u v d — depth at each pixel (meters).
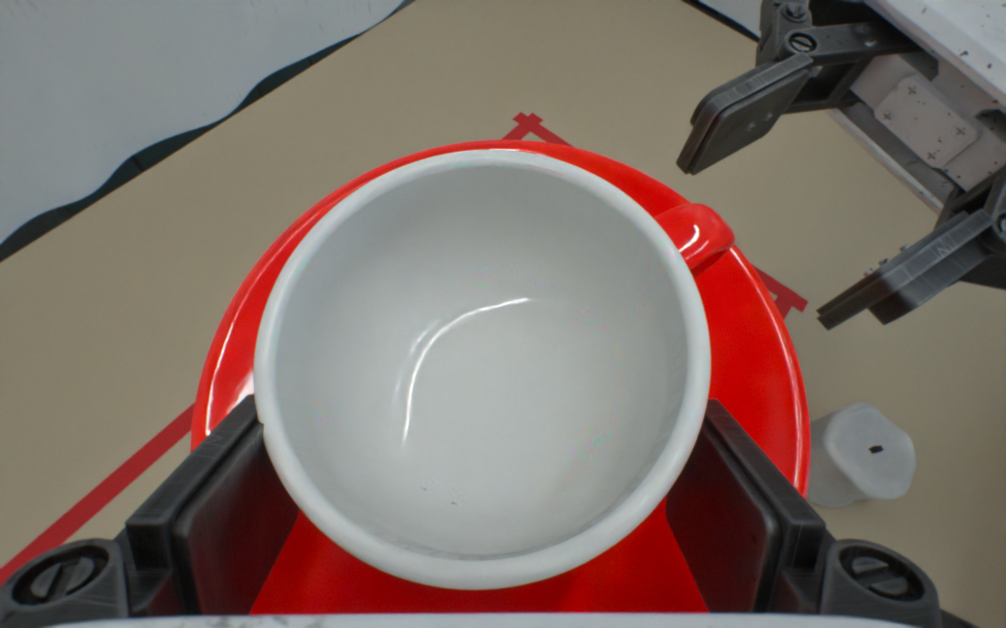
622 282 0.130
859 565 0.070
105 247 0.482
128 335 0.448
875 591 0.066
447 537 0.112
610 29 0.697
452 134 0.587
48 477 0.394
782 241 0.567
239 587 0.087
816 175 0.617
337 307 0.128
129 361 0.438
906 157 0.187
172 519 0.072
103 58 0.449
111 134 0.500
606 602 0.124
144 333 0.450
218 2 0.499
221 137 0.551
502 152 0.117
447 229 0.139
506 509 0.125
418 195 0.123
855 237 0.581
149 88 0.492
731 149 0.181
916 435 0.482
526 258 0.146
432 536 0.111
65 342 0.439
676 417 0.096
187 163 0.532
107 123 0.492
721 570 0.089
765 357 0.139
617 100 0.638
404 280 0.143
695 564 0.100
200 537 0.075
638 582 0.125
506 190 0.126
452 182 0.123
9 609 0.059
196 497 0.076
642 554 0.129
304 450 0.101
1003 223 0.144
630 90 0.649
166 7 0.452
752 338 0.142
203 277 0.479
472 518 0.122
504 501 0.127
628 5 0.725
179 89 0.509
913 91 0.172
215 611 0.080
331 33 0.618
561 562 0.085
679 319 0.105
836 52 0.167
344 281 0.127
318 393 0.120
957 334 0.537
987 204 0.150
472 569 0.085
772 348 0.139
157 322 0.455
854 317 0.533
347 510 0.096
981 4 0.156
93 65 0.449
